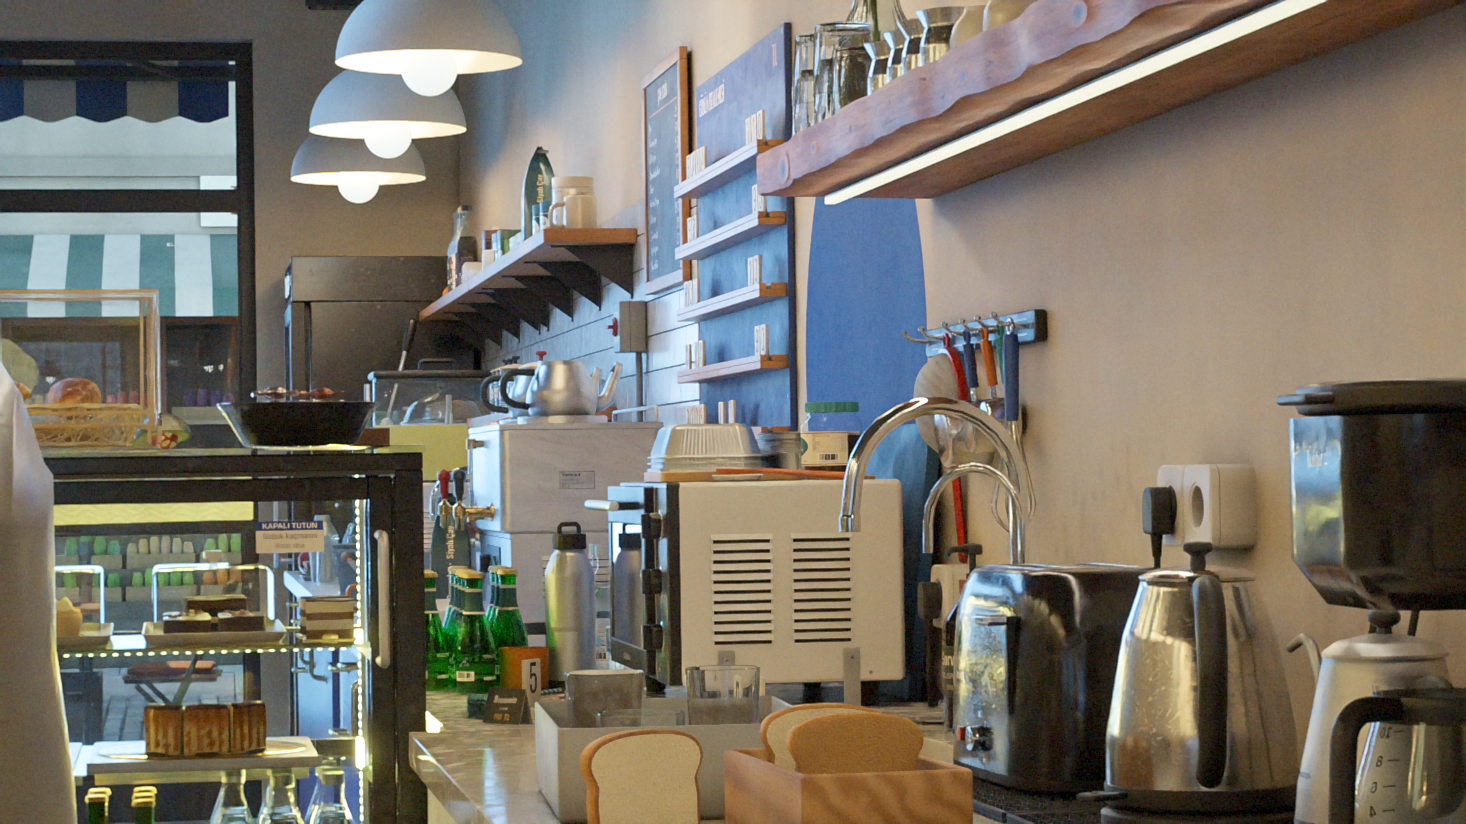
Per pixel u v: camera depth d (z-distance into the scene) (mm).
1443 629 2517
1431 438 1888
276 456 3930
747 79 5454
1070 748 2814
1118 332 3373
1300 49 2726
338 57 6977
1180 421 3169
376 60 7209
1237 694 2506
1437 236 2519
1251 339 2957
